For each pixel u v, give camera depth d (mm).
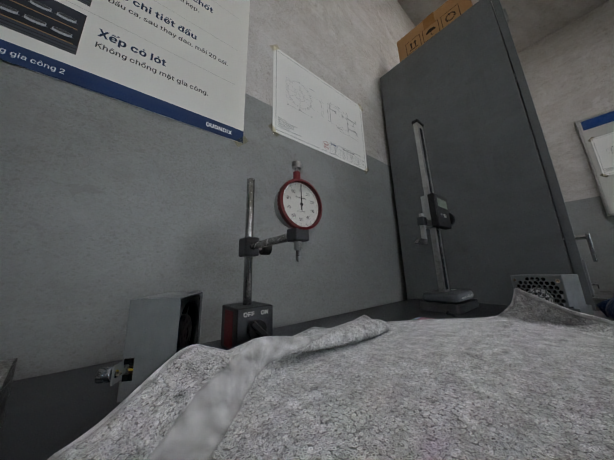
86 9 371
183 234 403
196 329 250
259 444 117
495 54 684
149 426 126
